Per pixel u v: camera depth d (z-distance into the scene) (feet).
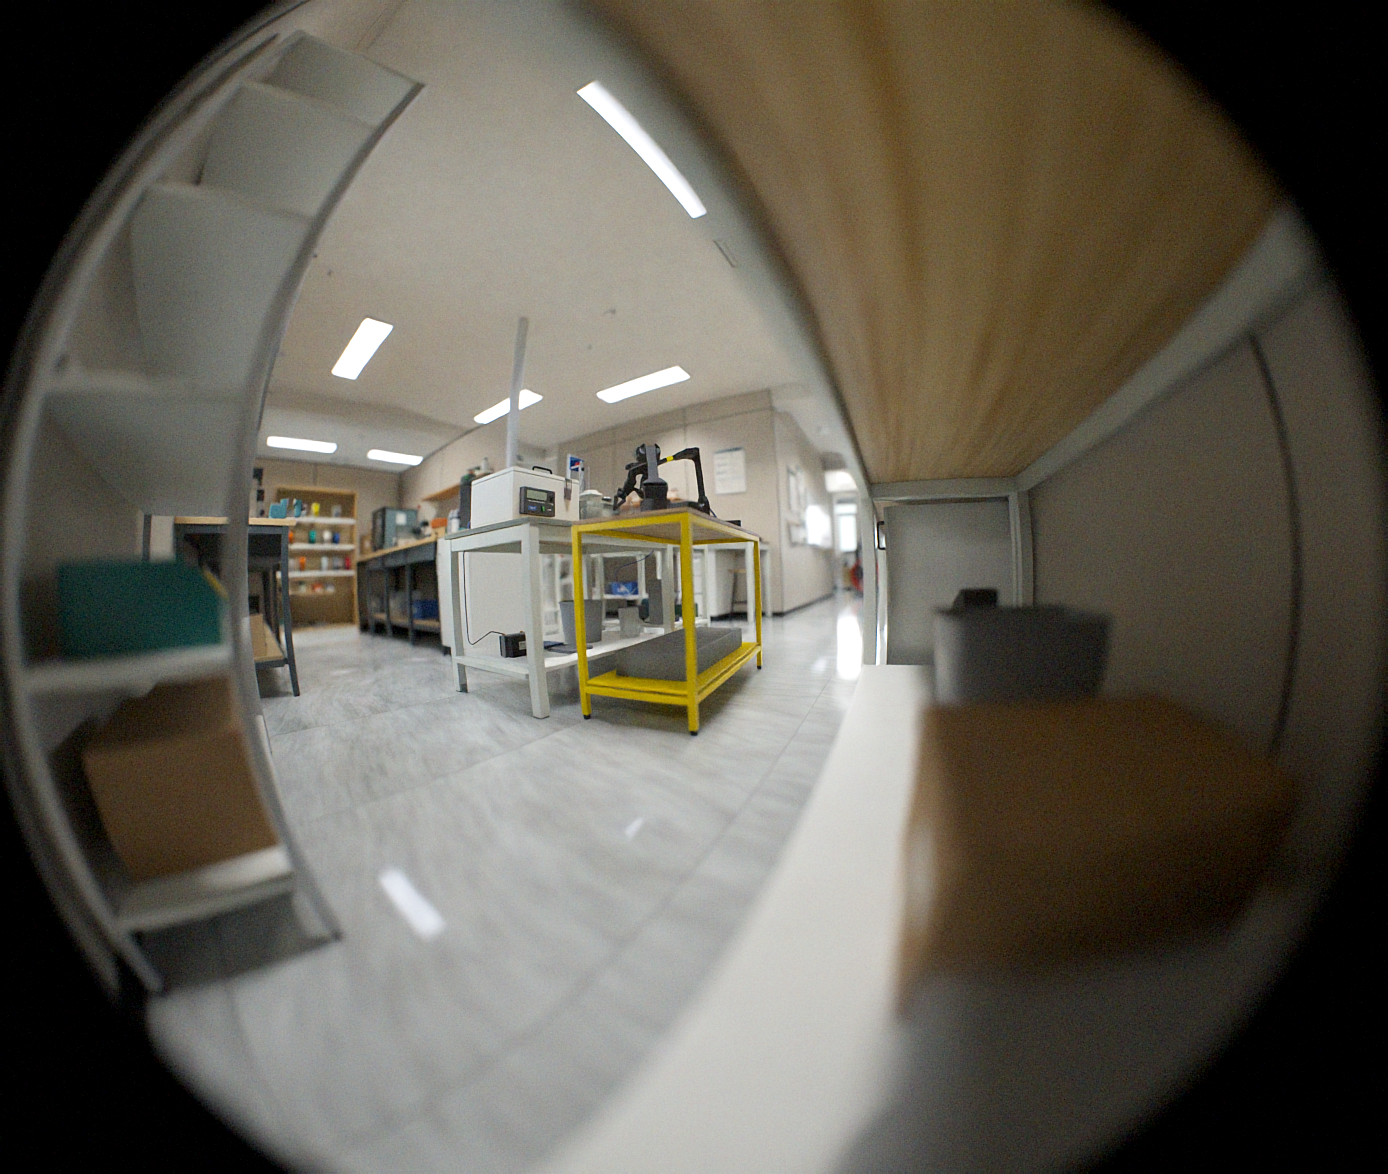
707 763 3.490
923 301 1.214
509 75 2.206
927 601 4.835
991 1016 0.194
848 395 2.242
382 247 5.109
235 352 1.341
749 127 0.551
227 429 0.959
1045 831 0.505
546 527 4.892
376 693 5.148
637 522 4.332
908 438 2.959
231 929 0.541
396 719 4.172
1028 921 0.435
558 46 0.222
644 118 0.428
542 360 12.046
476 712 4.770
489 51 1.620
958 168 0.533
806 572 19.508
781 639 10.240
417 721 4.207
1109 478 1.919
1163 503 1.275
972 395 1.997
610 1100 0.542
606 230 6.501
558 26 0.177
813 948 0.911
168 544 2.255
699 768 3.393
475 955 1.161
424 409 14.007
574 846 2.200
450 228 5.355
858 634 10.244
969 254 0.872
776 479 15.395
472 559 7.863
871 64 0.294
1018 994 0.206
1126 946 0.274
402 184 3.697
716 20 0.236
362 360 9.050
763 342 11.750
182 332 0.799
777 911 1.117
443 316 8.417
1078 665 1.275
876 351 1.680
